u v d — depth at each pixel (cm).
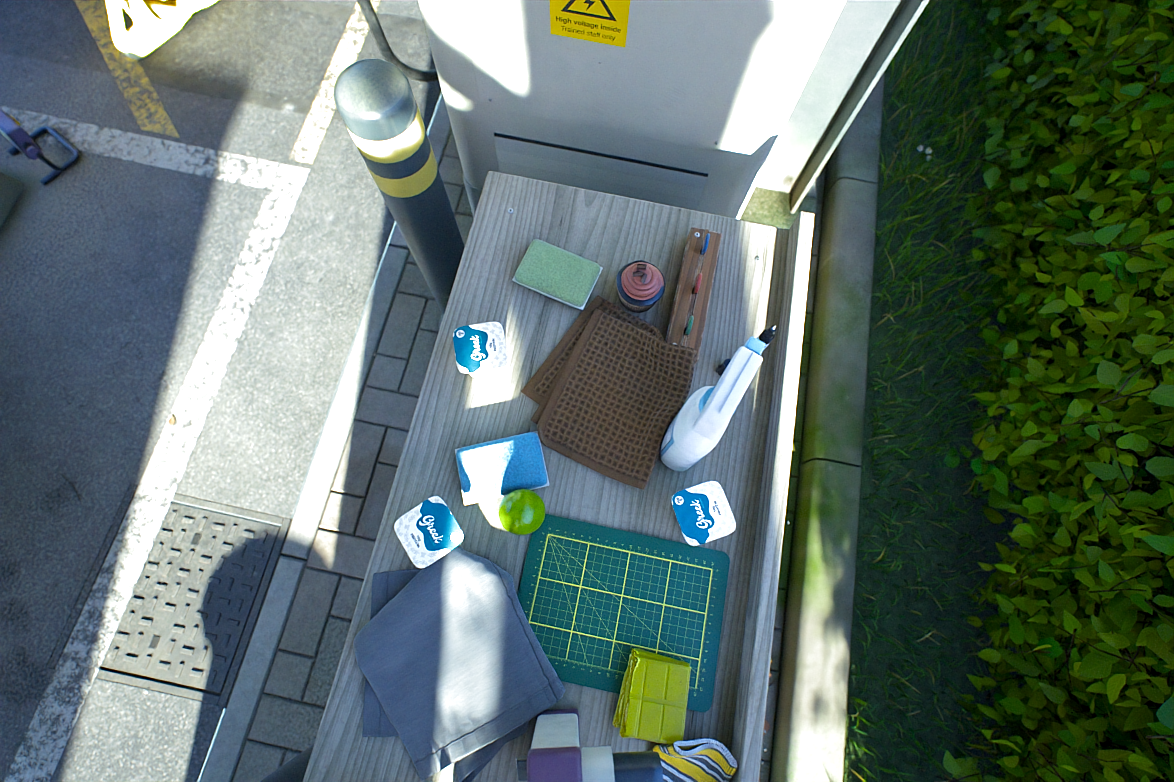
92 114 186.6
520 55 86.9
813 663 134.5
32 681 137.2
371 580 66.8
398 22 202.3
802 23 73.4
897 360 157.2
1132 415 110.6
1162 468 103.1
